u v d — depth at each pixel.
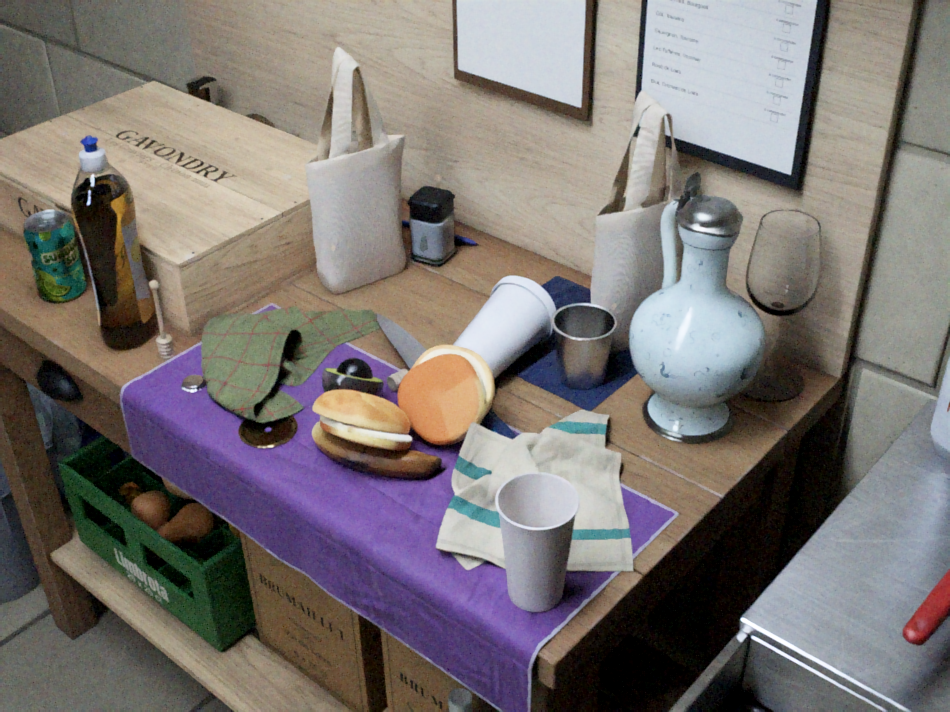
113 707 2.099
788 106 1.305
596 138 1.528
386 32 1.697
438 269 1.670
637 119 1.350
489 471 1.299
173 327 1.558
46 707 2.099
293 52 1.858
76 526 2.086
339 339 1.524
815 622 1.055
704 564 1.802
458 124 1.686
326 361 1.489
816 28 1.241
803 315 1.438
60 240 1.560
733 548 1.606
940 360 1.368
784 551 1.676
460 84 1.647
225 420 1.392
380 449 1.295
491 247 1.719
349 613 1.667
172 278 1.498
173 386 1.448
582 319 1.447
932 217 1.290
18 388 1.914
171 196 1.623
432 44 1.647
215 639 1.884
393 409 1.293
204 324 1.548
